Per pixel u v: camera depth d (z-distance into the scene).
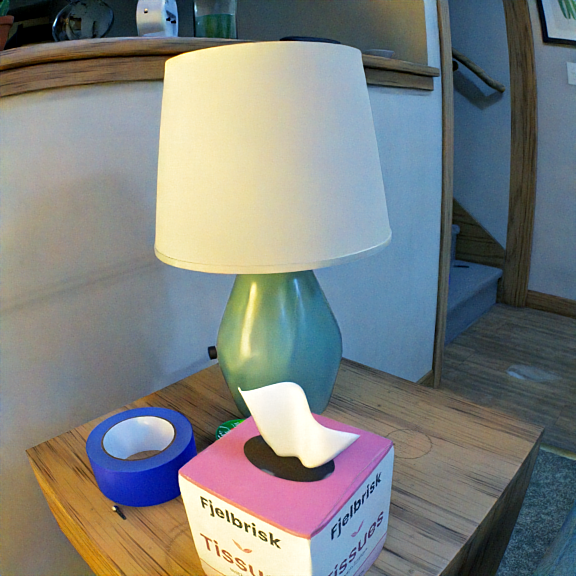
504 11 1.872
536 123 1.996
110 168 0.670
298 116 0.399
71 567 0.734
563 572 0.304
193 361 0.867
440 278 1.511
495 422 0.548
